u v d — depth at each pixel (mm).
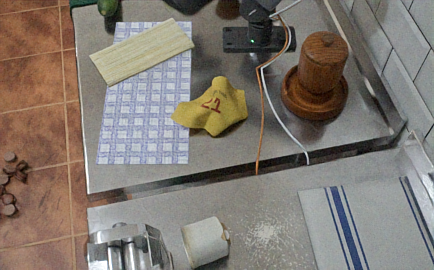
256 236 942
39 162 2081
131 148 1078
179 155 1067
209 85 1177
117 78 1176
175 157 1064
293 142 1085
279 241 937
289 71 1159
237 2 1339
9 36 2497
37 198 1987
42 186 2017
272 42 1240
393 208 966
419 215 958
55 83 2321
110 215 969
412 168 1023
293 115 1126
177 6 1332
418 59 970
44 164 2075
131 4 1338
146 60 1210
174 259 919
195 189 1000
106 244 775
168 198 989
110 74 1183
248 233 946
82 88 1175
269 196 990
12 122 2198
